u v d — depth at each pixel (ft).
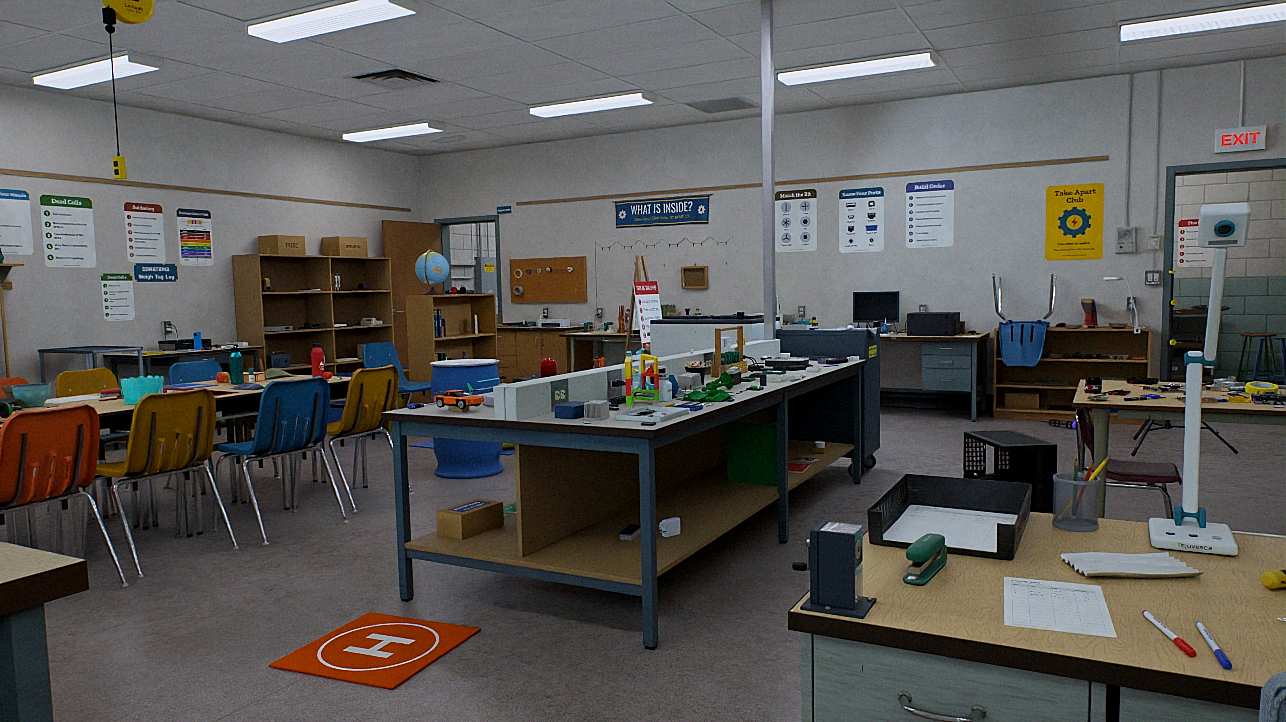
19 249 23.413
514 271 34.835
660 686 8.859
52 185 24.109
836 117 28.452
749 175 30.009
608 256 32.880
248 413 15.756
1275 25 20.137
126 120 25.868
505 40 20.014
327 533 14.801
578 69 22.787
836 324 29.040
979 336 25.051
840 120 28.400
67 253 24.487
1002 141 26.204
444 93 25.194
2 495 11.108
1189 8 18.694
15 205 23.305
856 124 28.172
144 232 26.415
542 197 34.031
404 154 35.978
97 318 25.254
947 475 18.221
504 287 35.253
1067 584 4.552
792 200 29.371
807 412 18.367
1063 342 25.829
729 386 12.962
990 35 20.440
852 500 16.290
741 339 15.428
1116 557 4.869
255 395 15.697
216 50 20.323
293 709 8.534
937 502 6.195
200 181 27.998
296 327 31.347
